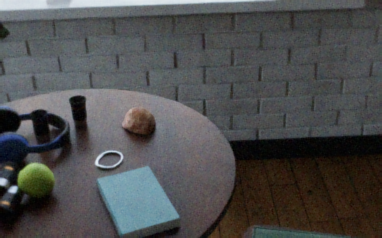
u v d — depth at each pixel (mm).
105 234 1074
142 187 1156
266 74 2345
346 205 2270
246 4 1959
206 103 2414
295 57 2313
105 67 2301
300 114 2451
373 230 2145
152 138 1349
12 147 1238
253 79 2356
